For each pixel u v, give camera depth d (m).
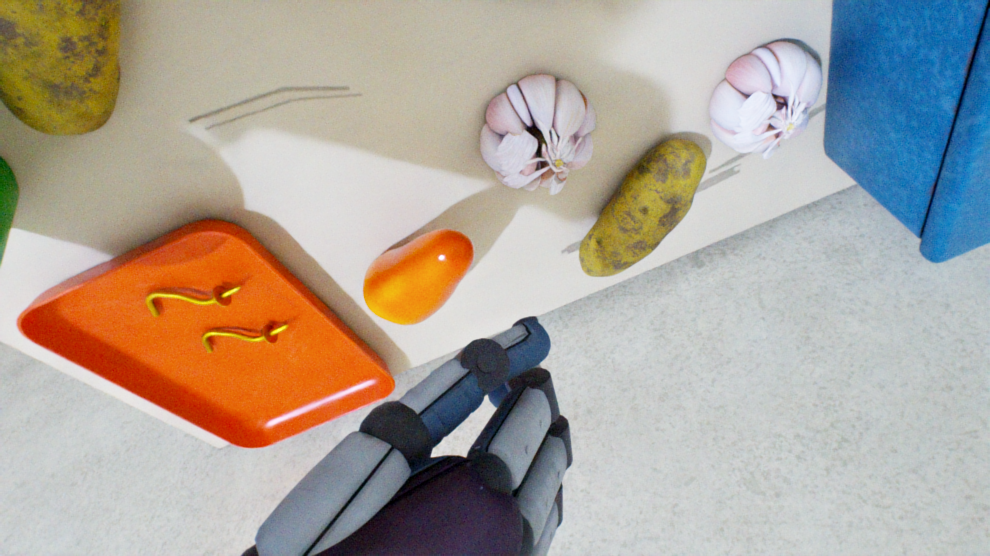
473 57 0.252
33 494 0.490
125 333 0.318
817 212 0.396
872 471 0.290
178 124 0.242
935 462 0.283
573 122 0.255
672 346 0.371
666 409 0.346
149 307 0.302
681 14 0.261
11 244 0.264
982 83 0.206
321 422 0.403
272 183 0.274
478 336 0.405
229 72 0.232
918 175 0.267
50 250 0.272
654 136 0.310
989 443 0.280
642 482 0.325
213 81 0.233
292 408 0.409
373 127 0.265
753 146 0.294
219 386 0.372
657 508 0.314
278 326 0.334
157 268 0.291
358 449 0.122
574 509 0.328
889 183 0.293
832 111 0.314
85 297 0.293
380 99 0.256
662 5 0.256
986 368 0.301
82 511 0.458
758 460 0.311
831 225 0.386
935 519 0.269
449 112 0.269
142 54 0.219
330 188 0.284
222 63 0.228
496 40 0.249
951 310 0.325
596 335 0.396
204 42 0.221
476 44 0.248
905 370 0.314
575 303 0.419
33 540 0.457
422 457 0.130
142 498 0.445
